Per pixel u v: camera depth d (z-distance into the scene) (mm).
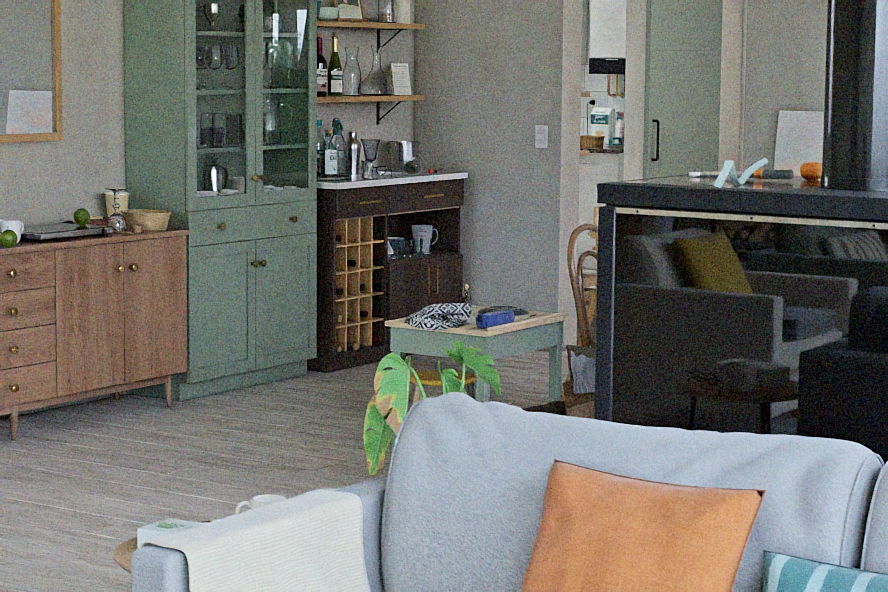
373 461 6157
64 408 8694
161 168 8810
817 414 4824
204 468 7475
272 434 8151
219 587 3542
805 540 3439
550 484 3613
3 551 6212
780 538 3461
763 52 9634
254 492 7077
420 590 3881
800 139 9517
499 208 10576
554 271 10423
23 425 8292
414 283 10186
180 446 7884
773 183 5154
